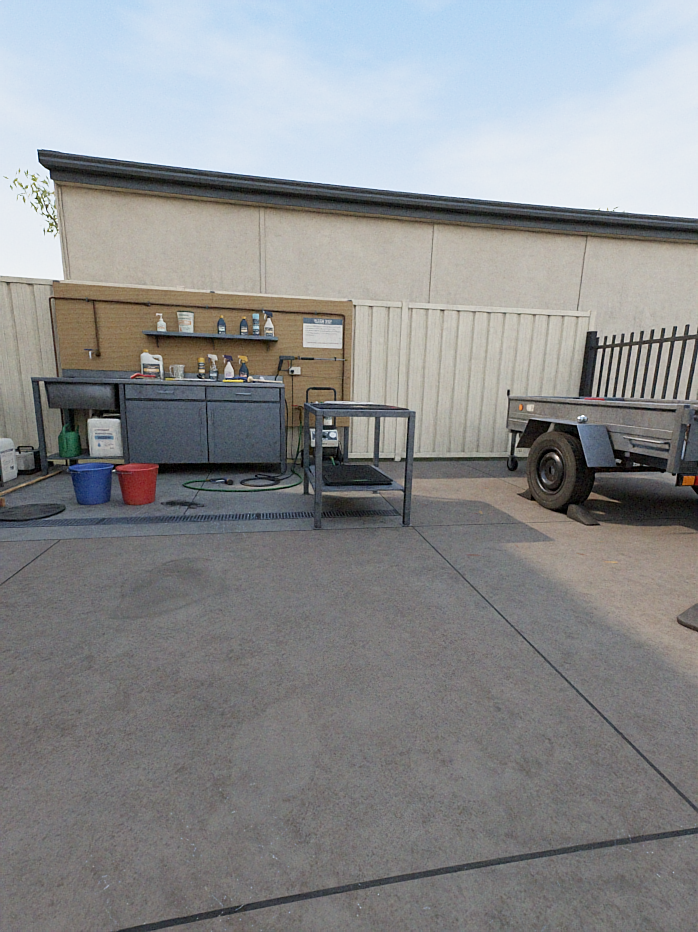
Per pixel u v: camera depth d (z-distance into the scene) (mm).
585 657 1503
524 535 2714
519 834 910
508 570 2190
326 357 4766
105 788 989
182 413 4052
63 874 824
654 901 807
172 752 1082
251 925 752
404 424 5201
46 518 2822
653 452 2648
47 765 1045
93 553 2279
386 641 1559
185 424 4075
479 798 983
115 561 2186
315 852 864
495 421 5378
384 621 1689
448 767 1058
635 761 1096
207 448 4153
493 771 1052
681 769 1080
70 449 3981
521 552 2433
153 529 2658
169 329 4445
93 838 885
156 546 2390
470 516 3080
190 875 823
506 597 1909
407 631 1625
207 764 1051
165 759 1063
